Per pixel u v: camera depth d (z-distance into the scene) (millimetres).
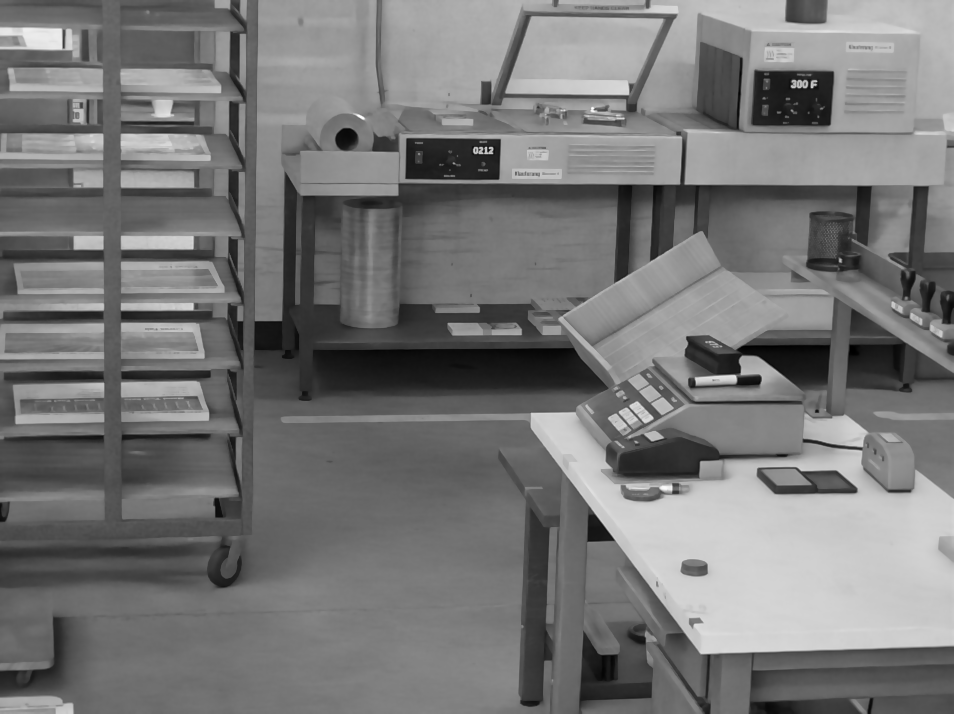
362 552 5883
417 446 6886
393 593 5582
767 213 8256
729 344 4412
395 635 5297
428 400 7431
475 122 7467
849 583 3404
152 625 5310
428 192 8027
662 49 8053
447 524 6139
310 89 7874
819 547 3569
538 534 4812
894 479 3867
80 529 5481
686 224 8213
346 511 6223
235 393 6021
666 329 4674
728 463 4021
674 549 3536
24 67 5744
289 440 6905
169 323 5835
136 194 5867
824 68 7404
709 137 7401
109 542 5896
